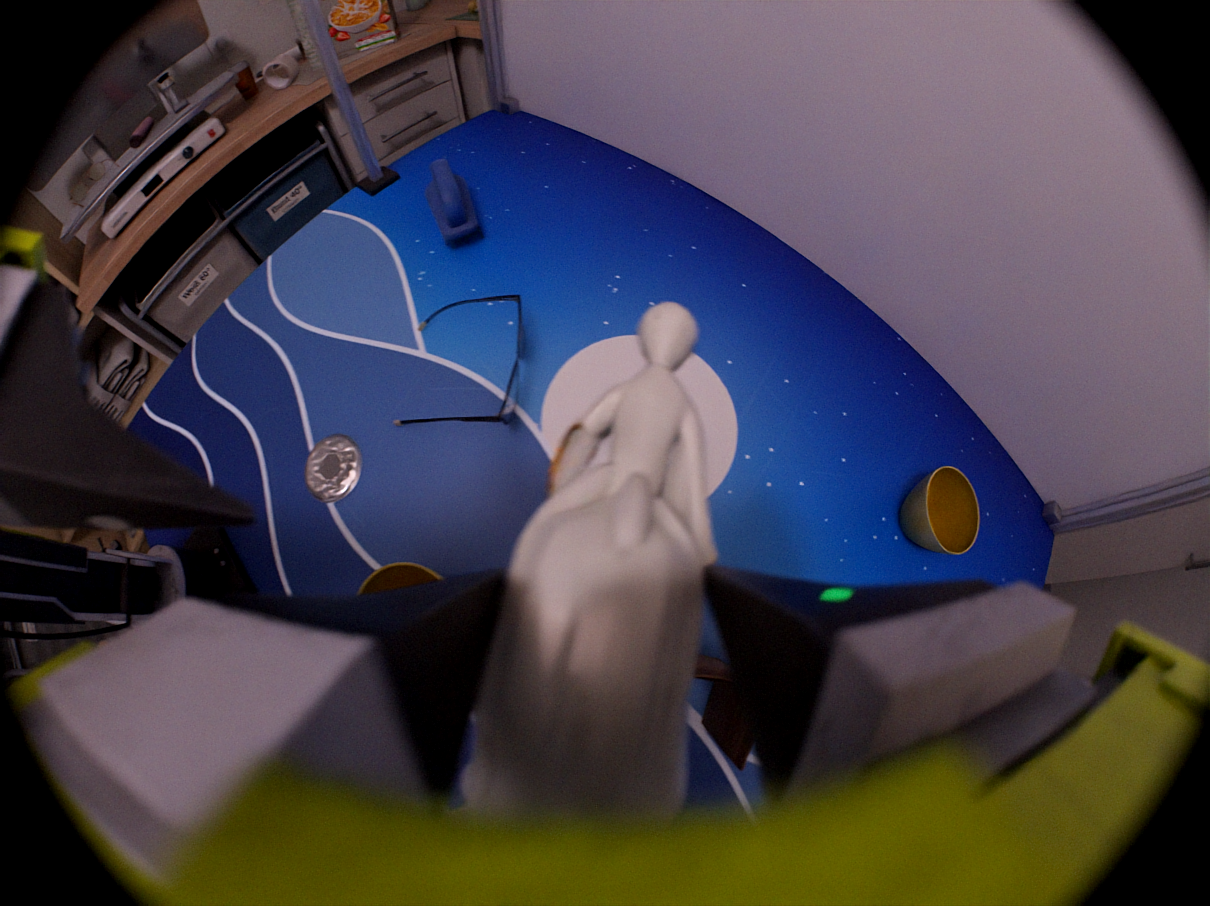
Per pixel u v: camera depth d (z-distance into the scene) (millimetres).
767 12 243
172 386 381
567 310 444
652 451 108
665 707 77
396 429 389
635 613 79
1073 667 671
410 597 59
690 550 96
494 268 458
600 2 323
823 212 427
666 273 472
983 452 439
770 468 405
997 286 311
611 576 84
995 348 366
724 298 467
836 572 377
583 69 444
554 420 404
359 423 388
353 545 351
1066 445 341
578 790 63
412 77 699
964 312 373
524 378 415
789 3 220
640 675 74
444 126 947
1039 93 125
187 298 640
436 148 542
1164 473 200
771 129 376
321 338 416
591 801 62
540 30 404
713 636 352
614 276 464
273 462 367
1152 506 221
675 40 334
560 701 72
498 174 519
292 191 730
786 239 505
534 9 369
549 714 71
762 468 404
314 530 351
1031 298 282
